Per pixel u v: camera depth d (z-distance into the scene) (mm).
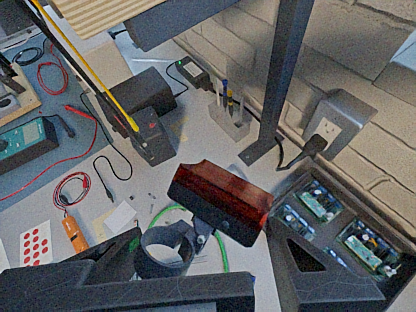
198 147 514
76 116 611
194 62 622
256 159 477
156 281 65
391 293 326
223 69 613
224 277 65
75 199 485
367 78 288
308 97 399
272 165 470
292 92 427
